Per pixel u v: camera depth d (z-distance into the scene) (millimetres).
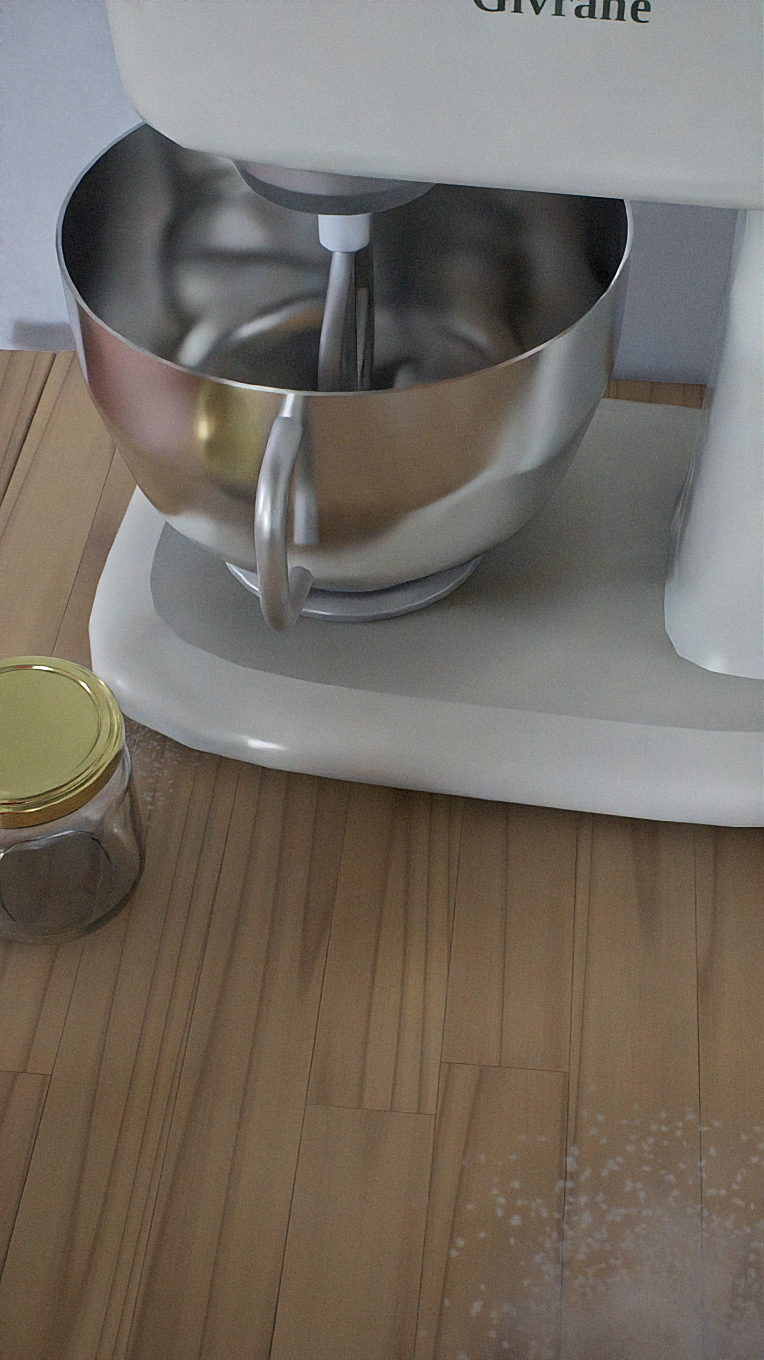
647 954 629
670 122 509
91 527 783
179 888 650
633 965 626
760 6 478
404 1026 610
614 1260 552
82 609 748
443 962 627
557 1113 587
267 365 743
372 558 618
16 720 593
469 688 667
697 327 859
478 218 715
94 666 700
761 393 587
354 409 556
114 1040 607
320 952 631
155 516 737
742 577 642
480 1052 603
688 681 668
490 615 693
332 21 503
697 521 648
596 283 672
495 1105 589
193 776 686
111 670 691
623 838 663
